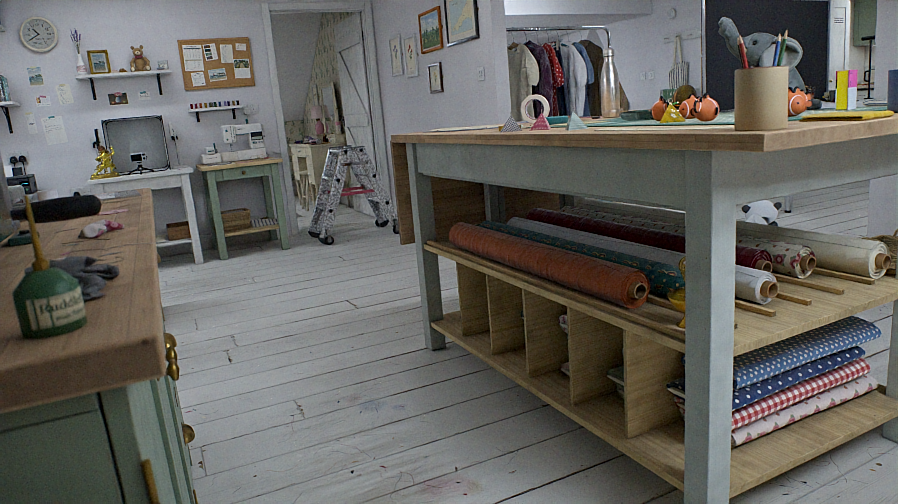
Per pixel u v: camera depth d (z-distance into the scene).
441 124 4.870
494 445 1.909
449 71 4.595
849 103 1.550
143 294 0.564
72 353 0.425
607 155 1.480
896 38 3.056
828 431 1.571
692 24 6.704
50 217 0.691
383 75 5.823
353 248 4.997
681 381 1.594
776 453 1.500
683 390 1.575
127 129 5.056
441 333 2.716
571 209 2.638
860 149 1.421
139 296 0.558
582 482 1.681
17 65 4.695
